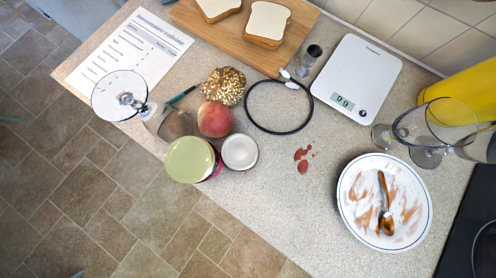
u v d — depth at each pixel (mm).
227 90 340
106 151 1260
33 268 1090
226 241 1131
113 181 1212
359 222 313
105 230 1141
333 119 367
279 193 333
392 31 377
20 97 1352
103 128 1299
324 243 313
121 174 1223
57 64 1419
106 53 399
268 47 373
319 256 309
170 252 1114
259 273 1090
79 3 1097
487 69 266
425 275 303
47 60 1427
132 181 1213
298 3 409
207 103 303
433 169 344
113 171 1228
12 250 1112
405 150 353
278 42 357
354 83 367
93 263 1098
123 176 1220
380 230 312
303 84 385
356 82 367
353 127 363
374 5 358
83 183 1208
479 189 330
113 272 1089
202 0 393
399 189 328
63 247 1118
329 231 318
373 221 316
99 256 1107
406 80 389
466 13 292
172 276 1084
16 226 1144
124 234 1137
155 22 420
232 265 1099
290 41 385
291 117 368
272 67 370
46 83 1380
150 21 420
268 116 368
